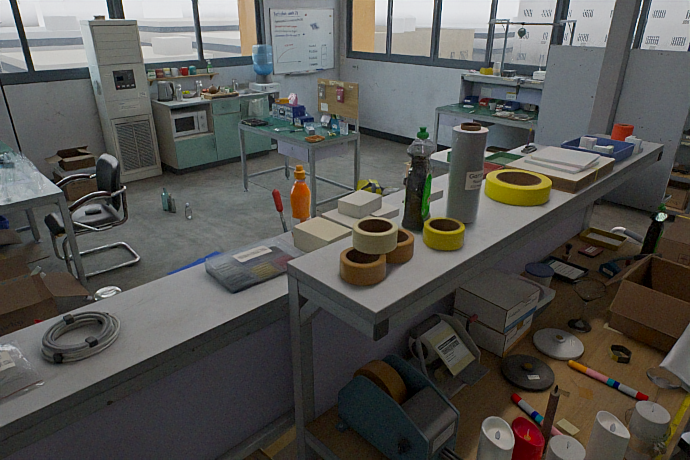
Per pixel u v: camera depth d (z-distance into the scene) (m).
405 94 6.958
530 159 1.721
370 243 1.059
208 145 5.932
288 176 5.698
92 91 5.359
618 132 2.142
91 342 0.997
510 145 6.008
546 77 2.571
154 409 1.092
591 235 2.427
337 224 1.459
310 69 7.346
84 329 1.095
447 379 1.469
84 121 5.396
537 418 1.327
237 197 5.169
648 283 1.849
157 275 3.653
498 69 5.580
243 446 1.319
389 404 1.148
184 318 1.135
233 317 1.139
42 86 5.017
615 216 4.716
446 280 1.110
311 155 4.308
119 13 5.310
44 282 2.911
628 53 2.252
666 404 1.399
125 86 5.272
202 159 5.934
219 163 6.197
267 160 6.434
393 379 1.219
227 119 6.004
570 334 1.665
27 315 2.692
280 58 6.913
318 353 1.267
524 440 1.132
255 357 1.268
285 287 1.262
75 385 0.932
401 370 1.271
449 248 1.189
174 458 1.179
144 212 4.783
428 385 1.210
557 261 2.150
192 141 5.768
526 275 1.983
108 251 4.013
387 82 7.134
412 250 1.147
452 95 6.400
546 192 1.470
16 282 2.728
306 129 4.627
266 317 1.213
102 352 1.022
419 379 1.229
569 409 1.381
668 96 2.201
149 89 5.783
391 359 1.288
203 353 1.107
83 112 5.361
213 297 1.217
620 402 1.406
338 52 7.645
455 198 1.302
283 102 5.178
